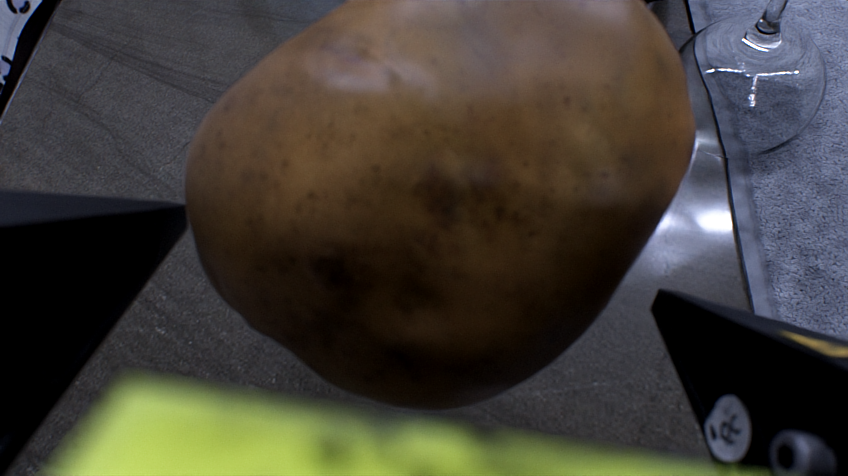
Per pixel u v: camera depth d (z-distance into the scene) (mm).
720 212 293
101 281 78
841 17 331
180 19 455
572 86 76
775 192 288
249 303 79
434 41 75
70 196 84
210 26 444
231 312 320
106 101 426
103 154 399
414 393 83
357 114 71
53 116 429
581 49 78
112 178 387
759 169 296
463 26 77
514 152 76
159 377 309
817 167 290
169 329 322
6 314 58
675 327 100
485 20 78
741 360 80
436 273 75
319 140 71
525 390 270
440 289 76
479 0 79
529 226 77
